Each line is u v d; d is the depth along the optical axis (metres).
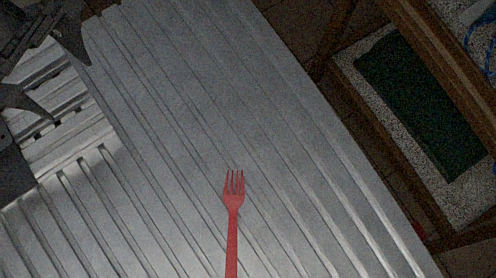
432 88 1.426
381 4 1.030
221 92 0.810
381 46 1.429
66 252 0.788
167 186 0.797
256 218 0.793
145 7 0.823
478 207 1.403
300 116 0.808
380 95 1.419
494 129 0.981
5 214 0.793
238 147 0.803
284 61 0.816
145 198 0.795
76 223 0.792
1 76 0.543
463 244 1.321
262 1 1.695
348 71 1.435
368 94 1.430
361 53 1.441
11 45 0.506
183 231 0.803
